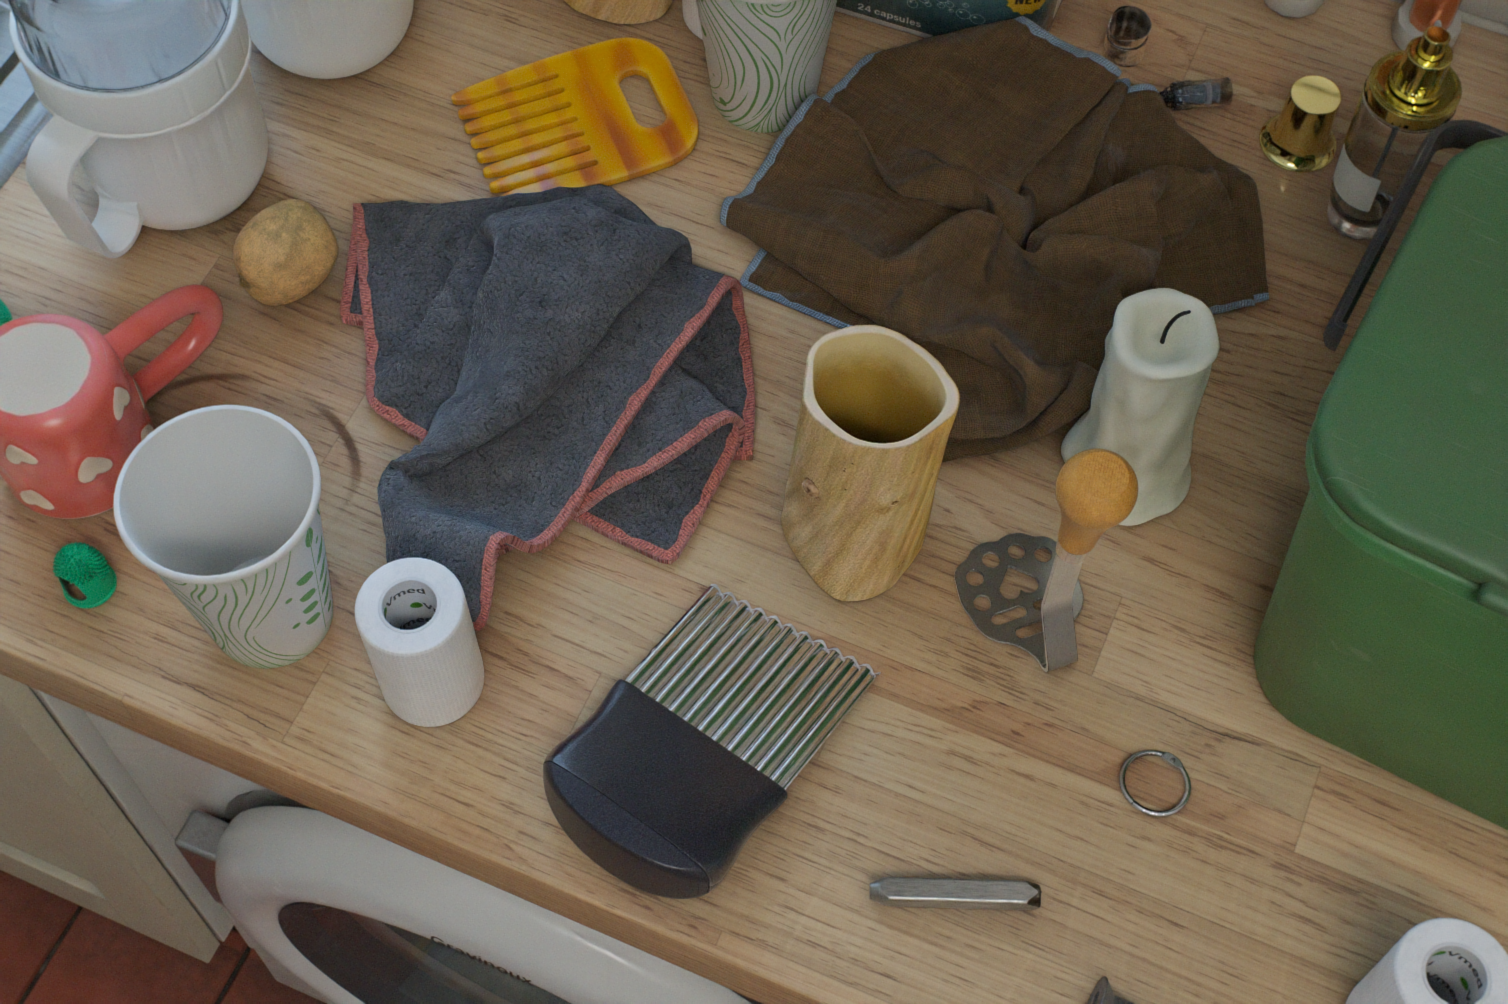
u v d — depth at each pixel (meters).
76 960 1.735
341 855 1.114
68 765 1.236
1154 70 1.041
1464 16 1.056
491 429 0.899
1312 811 0.845
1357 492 0.688
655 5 1.045
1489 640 0.721
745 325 0.957
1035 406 0.915
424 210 0.979
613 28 1.053
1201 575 0.899
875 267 0.947
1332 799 0.848
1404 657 0.762
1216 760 0.856
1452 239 0.740
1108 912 0.823
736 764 0.837
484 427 0.898
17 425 0.850
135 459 0.798
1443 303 0.726
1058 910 0.824
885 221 0.986
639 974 1.075
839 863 0.833
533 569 0.898
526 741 0.858
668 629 0.884
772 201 0.992
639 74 1.036
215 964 1.734
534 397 0.902
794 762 0.844
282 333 0.958
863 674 0.870
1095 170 1.004
